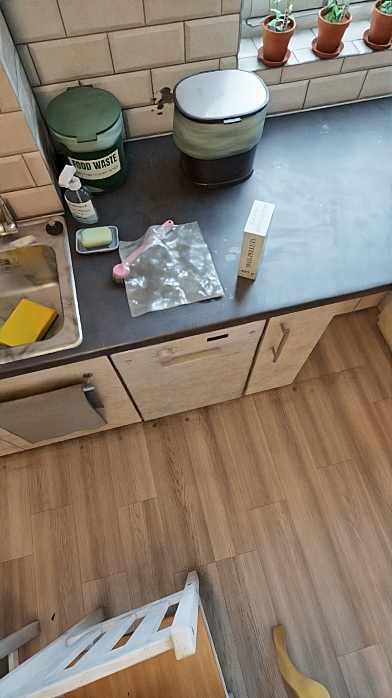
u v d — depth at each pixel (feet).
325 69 3.940
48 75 3.367
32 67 3.289
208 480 5.520
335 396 6.036
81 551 5.149
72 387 3.492
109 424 5.141
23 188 3.350
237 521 5.297
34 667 2.841
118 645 3.505
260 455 5.664
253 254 3.063
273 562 5.091
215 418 5.894
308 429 5.821
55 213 3.682
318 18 3.641
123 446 5.722
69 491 5.462
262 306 3.251
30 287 3.947
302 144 4.072
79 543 5.189
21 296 3.929
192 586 3.613
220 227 3.606
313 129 4.169
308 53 3.865
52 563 5.091
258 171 3.908
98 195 3.777
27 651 4.701
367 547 5.162
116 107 3.288
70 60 3.308
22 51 3.167
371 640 4.740
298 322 3.731
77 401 3.535
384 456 5.654
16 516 5.329
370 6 4.030
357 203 3.727
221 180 3.741
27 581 5.007
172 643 2.089
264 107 3.217
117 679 3.404
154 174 3.893
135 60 3.431
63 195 3.777
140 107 3.823
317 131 4.155
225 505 5.382
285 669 3.773
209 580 5.007
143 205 3.722
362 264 3.428
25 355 3.050
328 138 4.109
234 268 3.413
